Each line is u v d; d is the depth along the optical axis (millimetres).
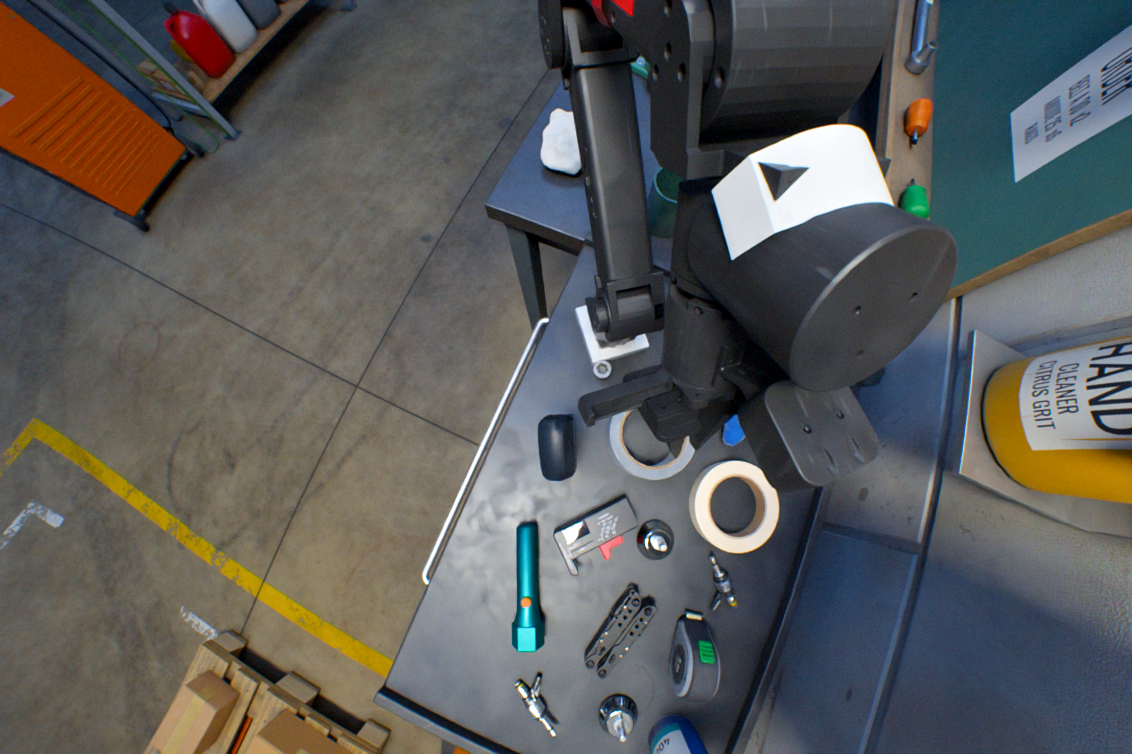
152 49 1334
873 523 401
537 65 1905
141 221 1690
